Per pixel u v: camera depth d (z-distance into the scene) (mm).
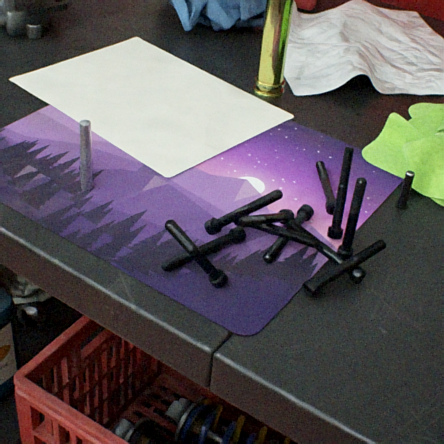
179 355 526
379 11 996
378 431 461
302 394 481
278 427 498
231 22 905
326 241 609
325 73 831
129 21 935
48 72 805
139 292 545
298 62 850
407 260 600
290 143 728
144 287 549
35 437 1022
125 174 662
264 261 583
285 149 718
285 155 710
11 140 691
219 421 1312
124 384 1252
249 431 1282
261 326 526
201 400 1242
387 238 621
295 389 484
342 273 560
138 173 665
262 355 505
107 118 735
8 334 1242
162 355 538
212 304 539
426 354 518
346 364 505
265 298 549
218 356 503
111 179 654
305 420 479
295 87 821
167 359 536
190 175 669
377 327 536
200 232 605
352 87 839
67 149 687
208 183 662
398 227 635
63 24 912
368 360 509
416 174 674
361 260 566
